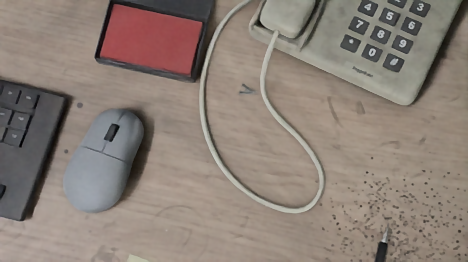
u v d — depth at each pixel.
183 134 0.618
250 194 0.599
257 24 0.609
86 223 0.599
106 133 0.587
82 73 0.633
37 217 0.601
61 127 0.621
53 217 0.601
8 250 0.595
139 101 0.626
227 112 0.623
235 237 0.596
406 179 0.607
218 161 0.607
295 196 0.604
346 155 0.613
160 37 0.627
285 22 0.575
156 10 0.637
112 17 0.632
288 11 0.576
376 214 0.600
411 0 0.613
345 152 0.614
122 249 0.594
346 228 0.597
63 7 0.649
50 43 0.640
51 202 0.604
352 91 0.628
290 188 0.606
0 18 0.646
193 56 0.622
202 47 0.631
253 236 0.596
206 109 0.624
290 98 0.626
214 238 0.596
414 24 0.604
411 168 0.610
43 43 0.640
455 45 0.638
